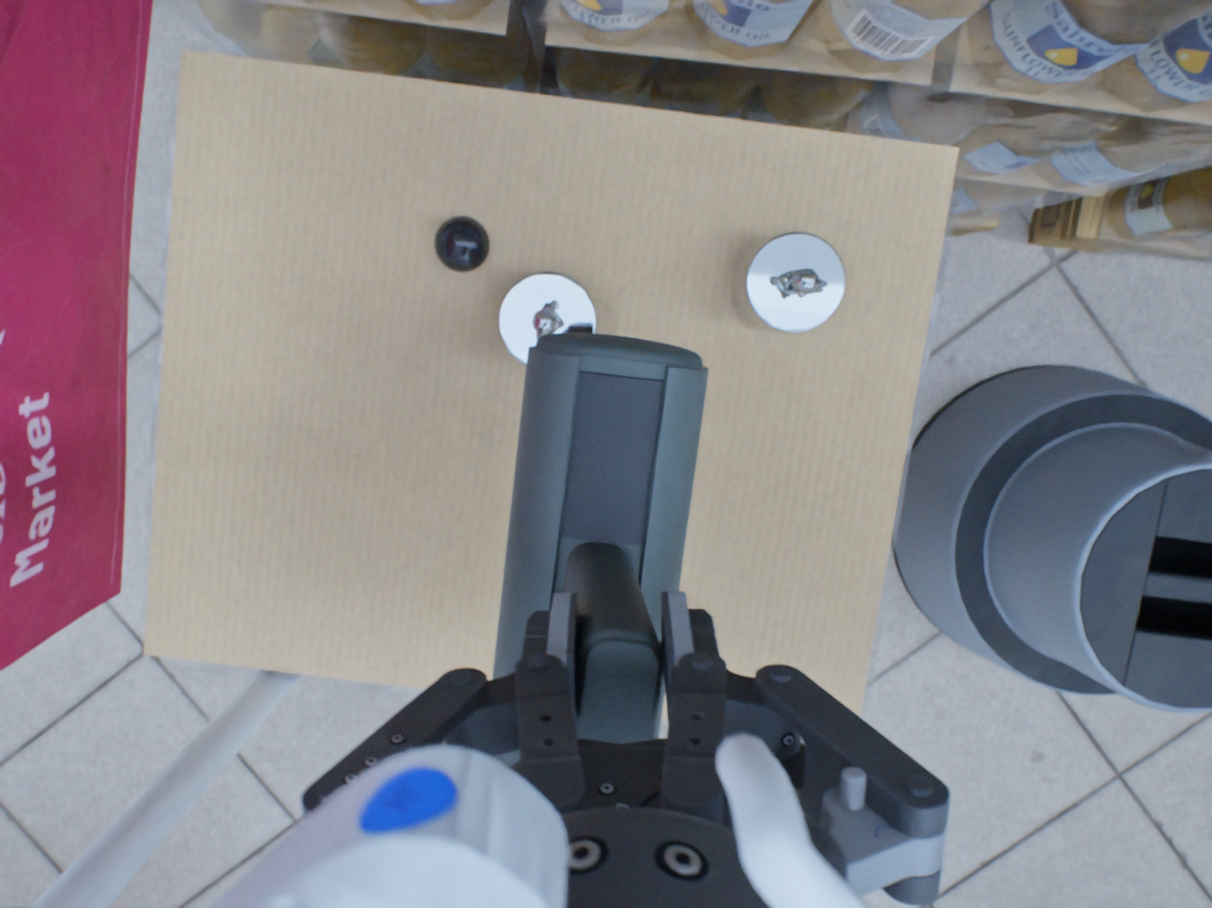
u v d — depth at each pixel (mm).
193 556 689
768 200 650
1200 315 1398
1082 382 1276
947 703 1485
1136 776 1498
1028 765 1498
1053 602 1092
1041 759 1496
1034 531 1141
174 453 679
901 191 648
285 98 644
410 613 693
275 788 1517
